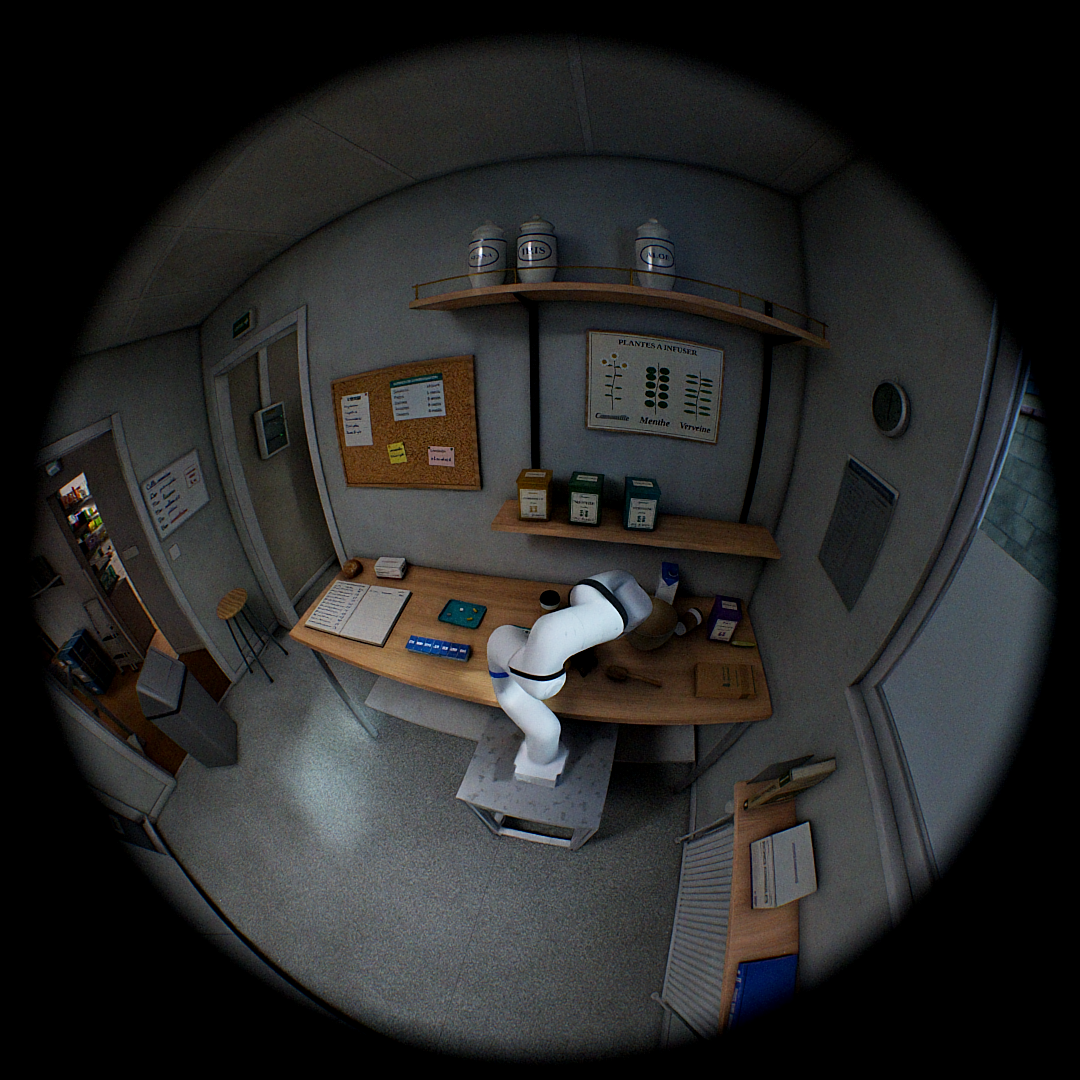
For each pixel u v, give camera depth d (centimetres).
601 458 106.5
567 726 94.3
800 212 37.5
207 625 138.4
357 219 63.2
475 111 23.4
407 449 114.9
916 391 26.7
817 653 67.0
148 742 75.8
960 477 19.3
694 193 48.1
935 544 26.8
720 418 90.1
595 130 32.3
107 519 78.9
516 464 112.9
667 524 104.4
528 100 20.9
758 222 47.5
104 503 73.5
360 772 133.7
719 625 102.5
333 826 99.6
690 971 27.9
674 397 90.2
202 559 136.6
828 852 26.9
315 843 86.3
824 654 63.3
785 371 75.6
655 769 143.3
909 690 29.8
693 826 105.6
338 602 120.8
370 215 62.8
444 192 58.7
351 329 92.0
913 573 33.1
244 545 176.7
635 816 121.0
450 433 109.2
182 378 88.8
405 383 101.2
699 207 51.2
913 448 31.5
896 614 37.1
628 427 98.4
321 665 117.6
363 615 115.8
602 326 83.7
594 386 93.6
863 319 36.1
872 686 41.7
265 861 62.4
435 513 129.1
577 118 27.6
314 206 45.9
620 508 114.4
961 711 14.3
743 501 103.2
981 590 15.8
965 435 16.5
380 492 128.6
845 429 57.3
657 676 96.9
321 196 41.9
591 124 29.7
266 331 90.2
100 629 86.7
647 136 31.5
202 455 125.9
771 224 46.1
